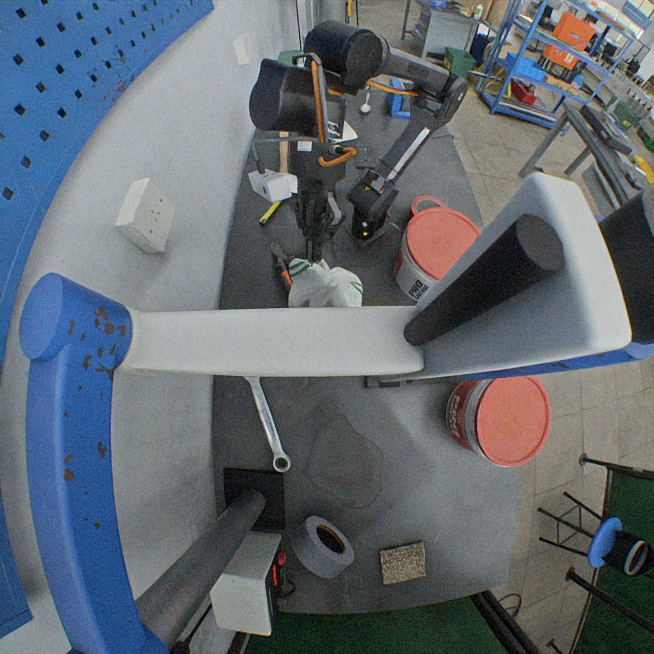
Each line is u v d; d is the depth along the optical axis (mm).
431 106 751
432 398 535
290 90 186
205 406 528
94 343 128
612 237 62
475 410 404
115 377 273
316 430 518
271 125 207
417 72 254
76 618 51
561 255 51
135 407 306
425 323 126
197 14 284
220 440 508
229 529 303
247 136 761
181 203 433
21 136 97
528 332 71
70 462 94
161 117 318
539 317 65
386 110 810
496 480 477
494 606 377
